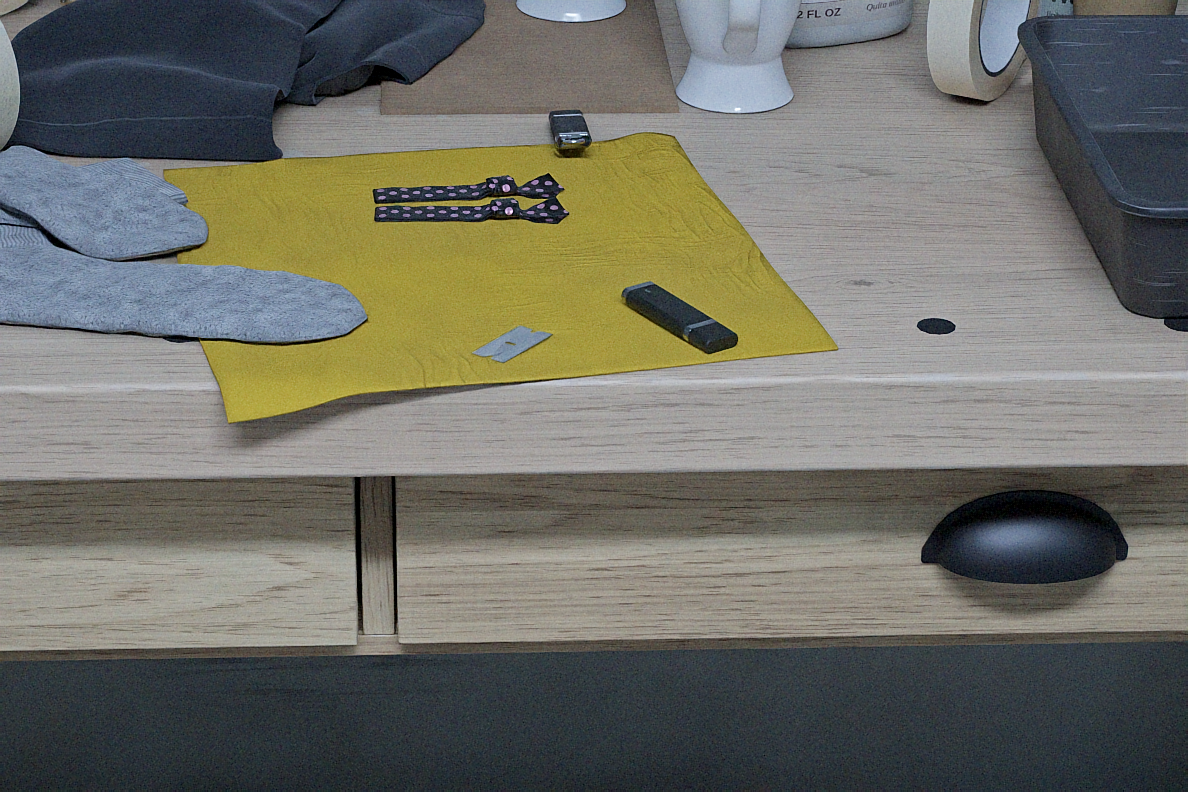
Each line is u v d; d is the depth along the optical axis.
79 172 1.564
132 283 1.457
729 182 1.612
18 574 1.481
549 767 2.208
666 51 1.799
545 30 1.819
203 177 1.604
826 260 1.519
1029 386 1.404
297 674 2.162
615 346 1.421
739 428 1.406
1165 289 1.448
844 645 1.542
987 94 1.718
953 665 2.189
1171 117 1.683
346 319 1.428
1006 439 1.416
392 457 1.402
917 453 1.417
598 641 1.533
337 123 1.683
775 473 1.480
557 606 1.506
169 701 2.165
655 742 2.204
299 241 1.530
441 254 1.517
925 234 1.552
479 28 1.821
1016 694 2.203
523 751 2.201
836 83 1.753
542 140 1.664
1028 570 1.481
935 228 1.559
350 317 1.431
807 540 1.498
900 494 1.489
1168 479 1.494
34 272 1.473
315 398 1.372
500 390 1.390
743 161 1.640
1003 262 1.520
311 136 1.665
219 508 1.471
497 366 1.399
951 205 1.587
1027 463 1.422
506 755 2.201
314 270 1.497
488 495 1.477
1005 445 1.417
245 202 1.575
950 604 1.519
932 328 1.446
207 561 1.484
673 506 1.485
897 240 1.544
